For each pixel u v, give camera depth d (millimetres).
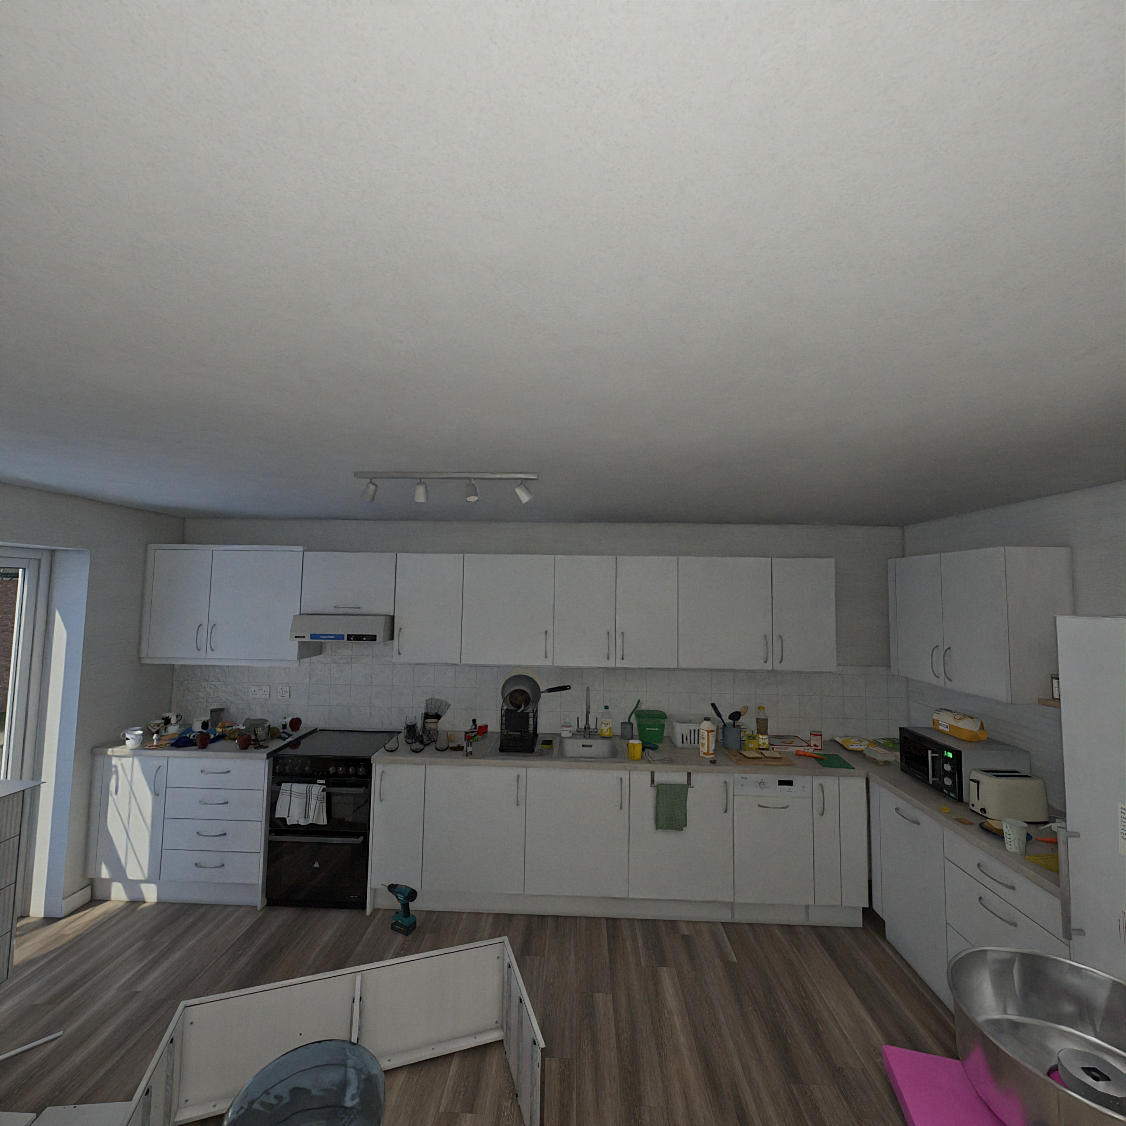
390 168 624
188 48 489
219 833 3045
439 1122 1827
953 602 2681
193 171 633
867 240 736
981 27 460
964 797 2451
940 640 2773
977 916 2136
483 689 3622
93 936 2765
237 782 3063
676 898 2930
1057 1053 1259
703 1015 2312
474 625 3344
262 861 3025
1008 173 616
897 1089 1255
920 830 2496
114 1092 1915
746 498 2688
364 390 1319
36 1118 1817
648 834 2960
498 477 2197
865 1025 2272
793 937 2852
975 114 542
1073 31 462
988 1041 1115
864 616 3574
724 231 722
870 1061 2096
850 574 3598
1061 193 645
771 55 486
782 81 511
